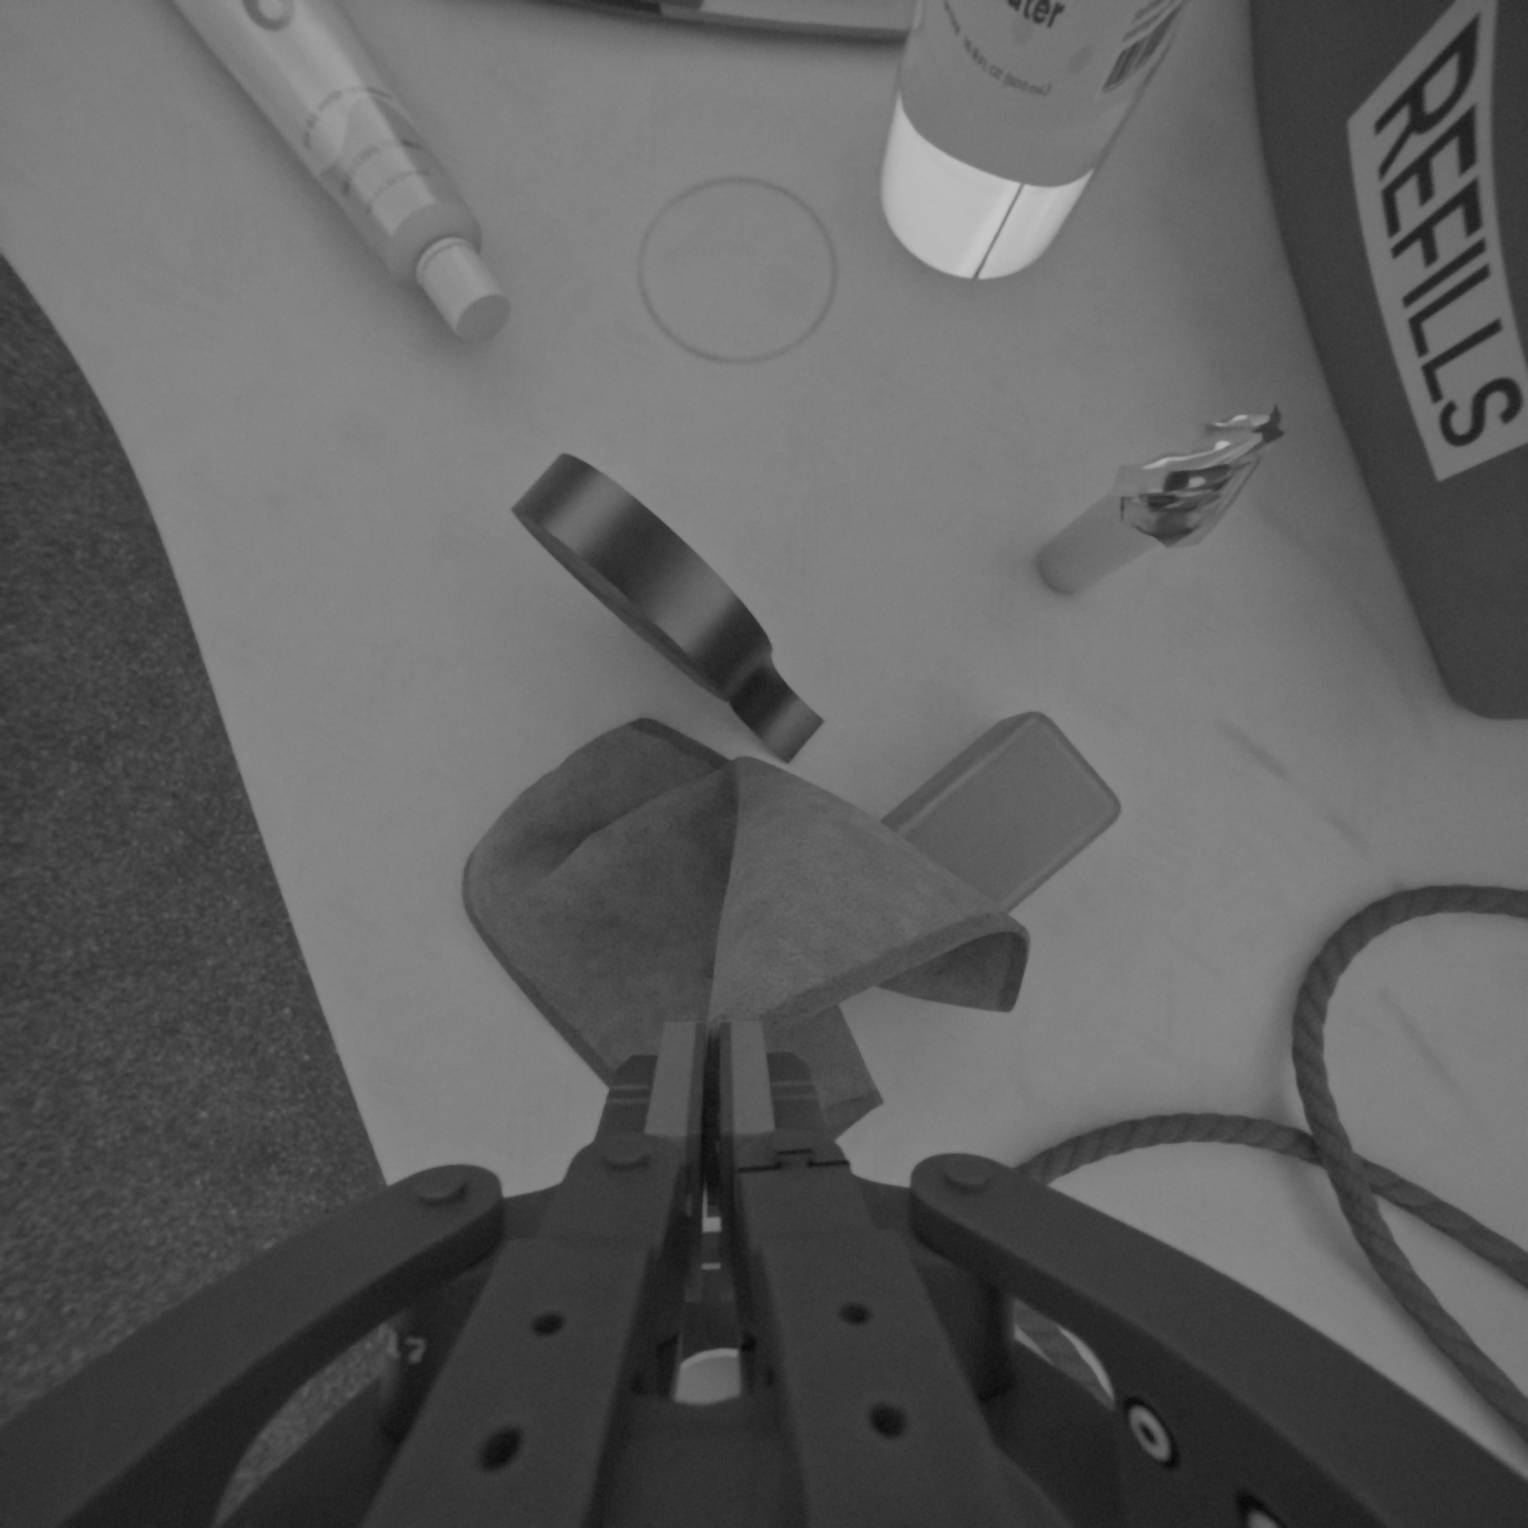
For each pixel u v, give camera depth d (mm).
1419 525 241
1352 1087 250
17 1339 942
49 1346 943
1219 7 260
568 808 234
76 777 962
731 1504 52
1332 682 255
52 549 971
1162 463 178
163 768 965
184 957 958
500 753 245
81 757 963
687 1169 97
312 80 224
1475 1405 248
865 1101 211
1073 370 255
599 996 237
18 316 980
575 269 251
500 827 229
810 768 248
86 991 954
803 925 156
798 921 156
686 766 242
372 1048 240
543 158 252
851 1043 222
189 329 246
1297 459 257
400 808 243
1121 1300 68
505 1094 241
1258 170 260
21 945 954
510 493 248
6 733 961
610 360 250
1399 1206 243
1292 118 247
